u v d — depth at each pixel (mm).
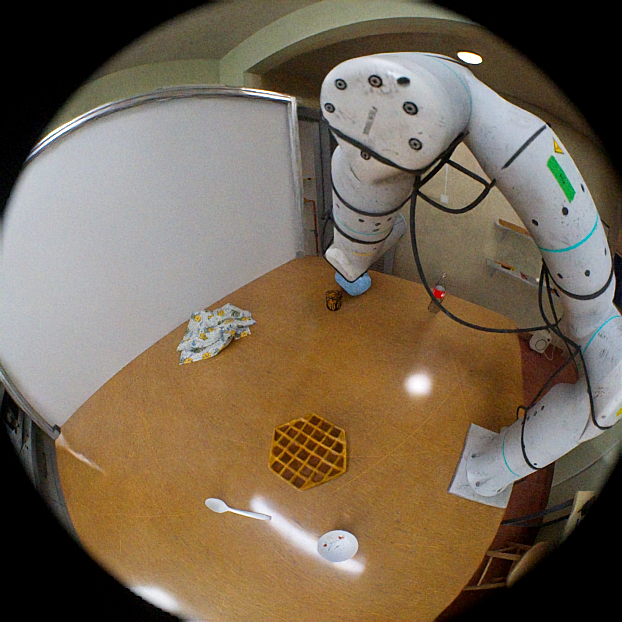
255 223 936
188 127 447
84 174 214
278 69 837
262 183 862
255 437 423
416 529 219
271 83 921
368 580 136
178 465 336
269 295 926
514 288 1477
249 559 179
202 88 346
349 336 686
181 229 650
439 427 402
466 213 1485
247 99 541
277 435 417
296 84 1076
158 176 472
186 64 350
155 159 425
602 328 64
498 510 177
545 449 118
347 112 92
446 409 436
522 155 63
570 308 106
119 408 430
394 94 61
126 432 370
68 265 294
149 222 527
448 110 60
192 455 366
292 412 479
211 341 671
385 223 255
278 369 591
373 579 136
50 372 249
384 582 124
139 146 342
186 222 655
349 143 119
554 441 106
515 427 213
